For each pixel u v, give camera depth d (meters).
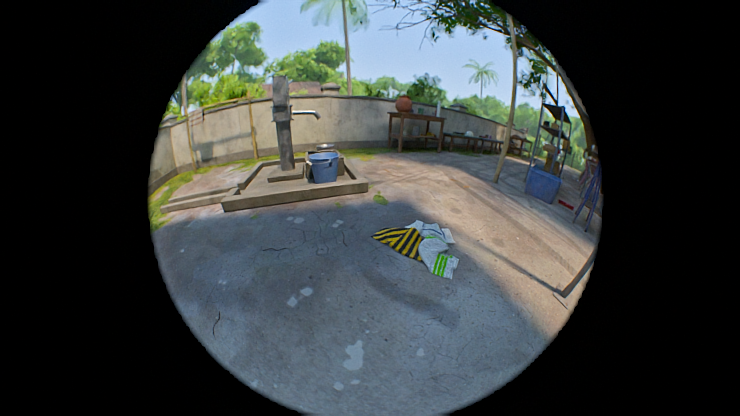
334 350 0.367
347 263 0.694
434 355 0.352
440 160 2.670
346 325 0.447
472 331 0.405
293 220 0.961
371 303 0.527
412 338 0.410
